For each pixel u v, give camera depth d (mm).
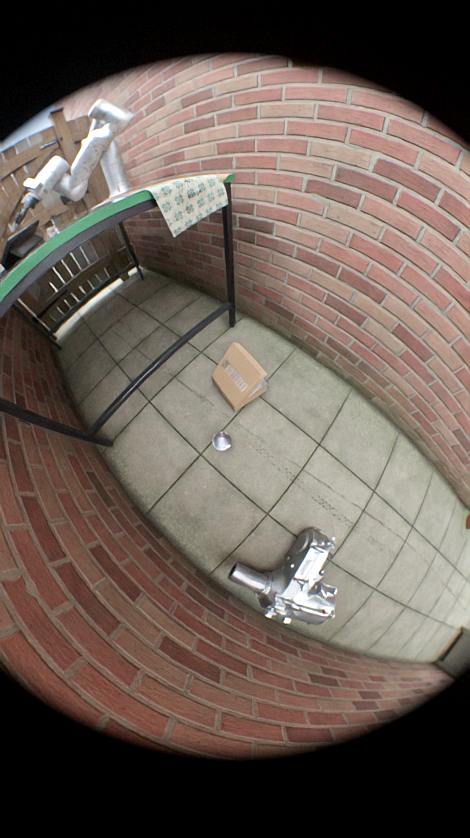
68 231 206
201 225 768
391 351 637
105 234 1010
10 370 494
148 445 906
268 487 819
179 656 194
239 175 412
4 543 131
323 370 1040
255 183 422
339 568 638
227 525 760
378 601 508
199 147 318
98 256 1133
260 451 883
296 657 309
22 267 171
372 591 547
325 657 319
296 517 760
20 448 361
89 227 240
